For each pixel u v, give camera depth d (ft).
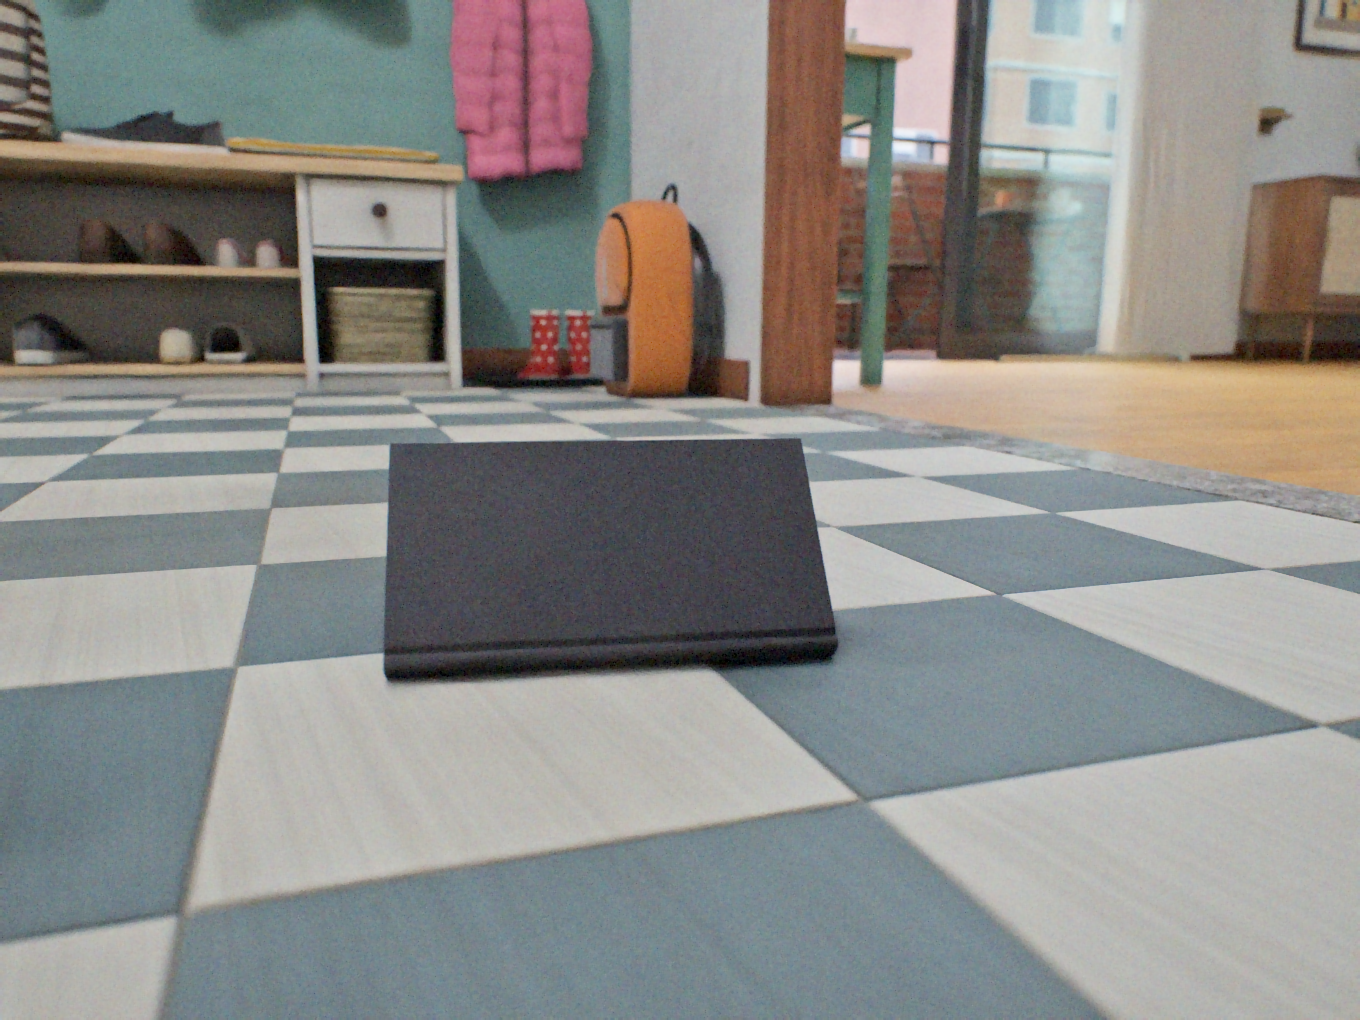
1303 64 13.995
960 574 2.074
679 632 1.490
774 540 1.583
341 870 0.943
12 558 2.138
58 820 1.032
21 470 3.336
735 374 6.446
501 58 7.677
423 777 1.135
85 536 2.354
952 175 12.659
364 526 2.490
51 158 6.023
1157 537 2.441
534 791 1.104
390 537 1.495
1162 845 1.001
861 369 8.077
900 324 19.137
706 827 1.038
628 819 1.044
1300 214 13.095
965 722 1.306
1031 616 1.776
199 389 6.600
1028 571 2.102
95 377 6.394
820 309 6.099
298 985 0.782
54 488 3.003
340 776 1.136
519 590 1.485
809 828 1.028
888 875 0.942
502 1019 0.745
